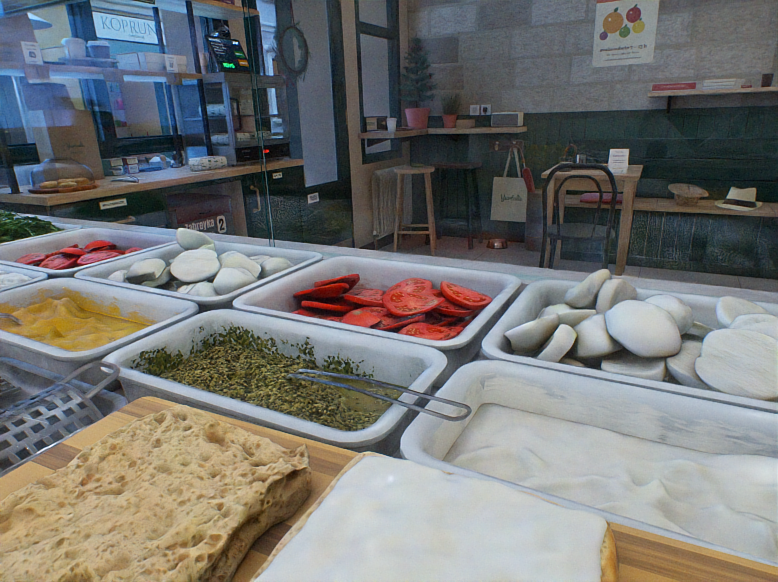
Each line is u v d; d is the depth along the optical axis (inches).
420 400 18.51
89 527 9.29
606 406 16.84
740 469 14.33
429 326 24.11
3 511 9.85
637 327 18.90
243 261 31.60
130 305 27.80
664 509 13.06
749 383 16.58
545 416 17.65
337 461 12.57
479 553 8.61
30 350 21.59
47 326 26.18
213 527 9.28
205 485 10.40
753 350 17.08
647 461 15.25
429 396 15.91
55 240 43.02
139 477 10.66
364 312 24.70
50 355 20.90
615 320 19.49
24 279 31.22
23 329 25.88
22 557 8.75
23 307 27.84
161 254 36.97
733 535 12.43
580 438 16.36
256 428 14.03
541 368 18.21
